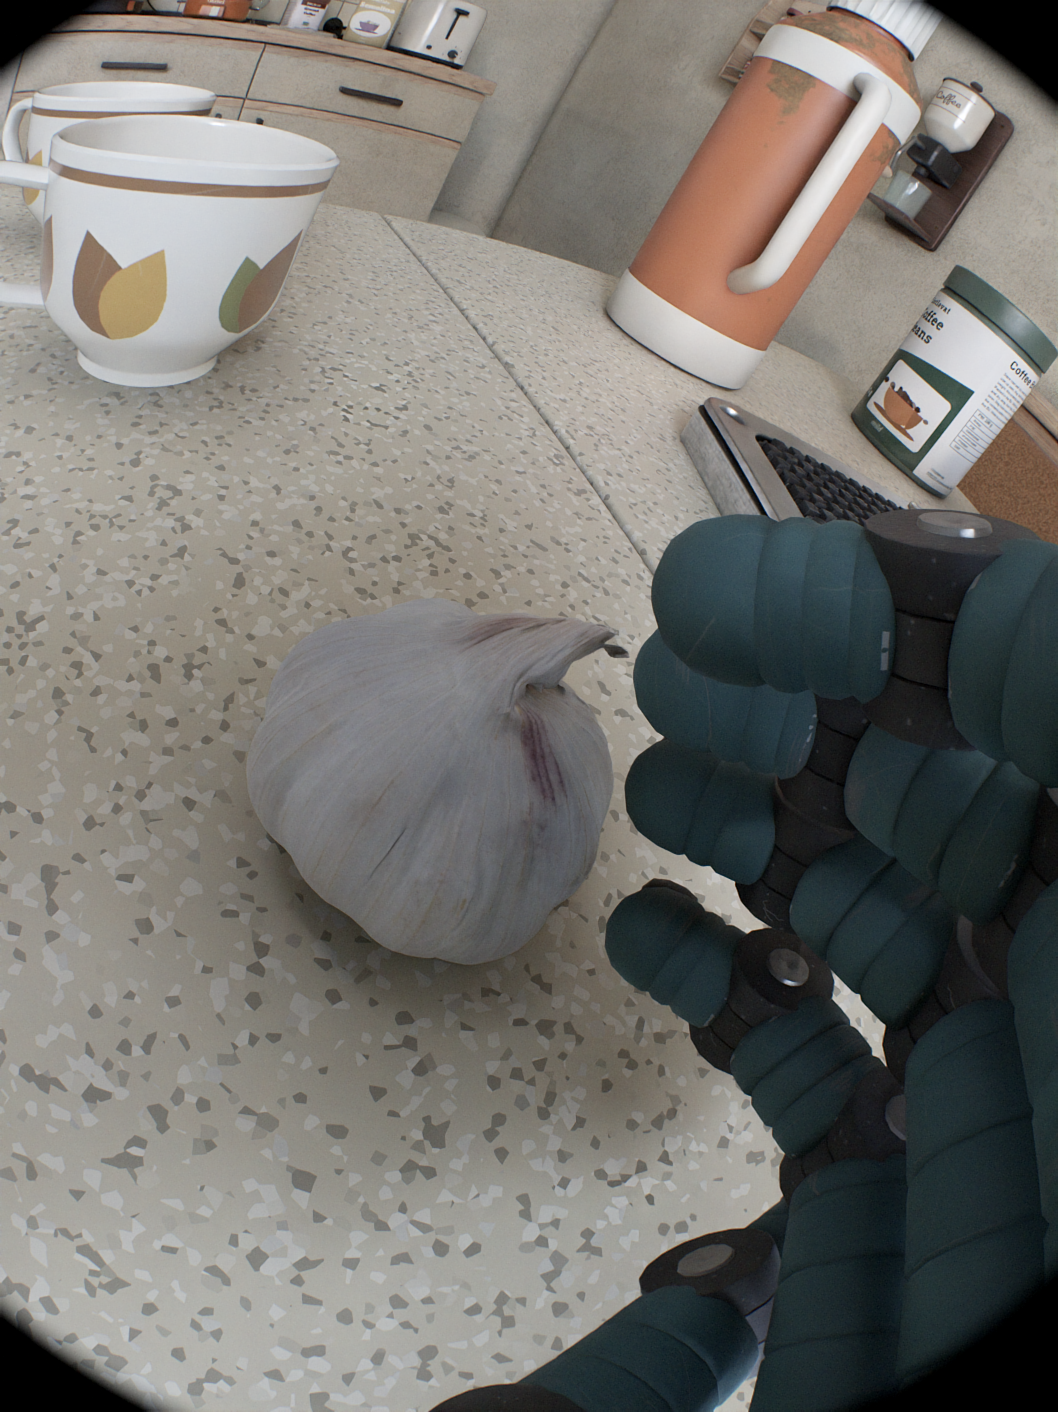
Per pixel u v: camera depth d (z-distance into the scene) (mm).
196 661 120
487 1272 75
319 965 97
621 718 156
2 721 96
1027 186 715
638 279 333
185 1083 78
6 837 86
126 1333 50
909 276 976
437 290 285
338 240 291
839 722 58
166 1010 83
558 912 119
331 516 159
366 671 84
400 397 207
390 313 249
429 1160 84
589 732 93
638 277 333
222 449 159
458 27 1086
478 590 163
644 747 153
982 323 357
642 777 82
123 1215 62
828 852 69
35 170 106
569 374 274
